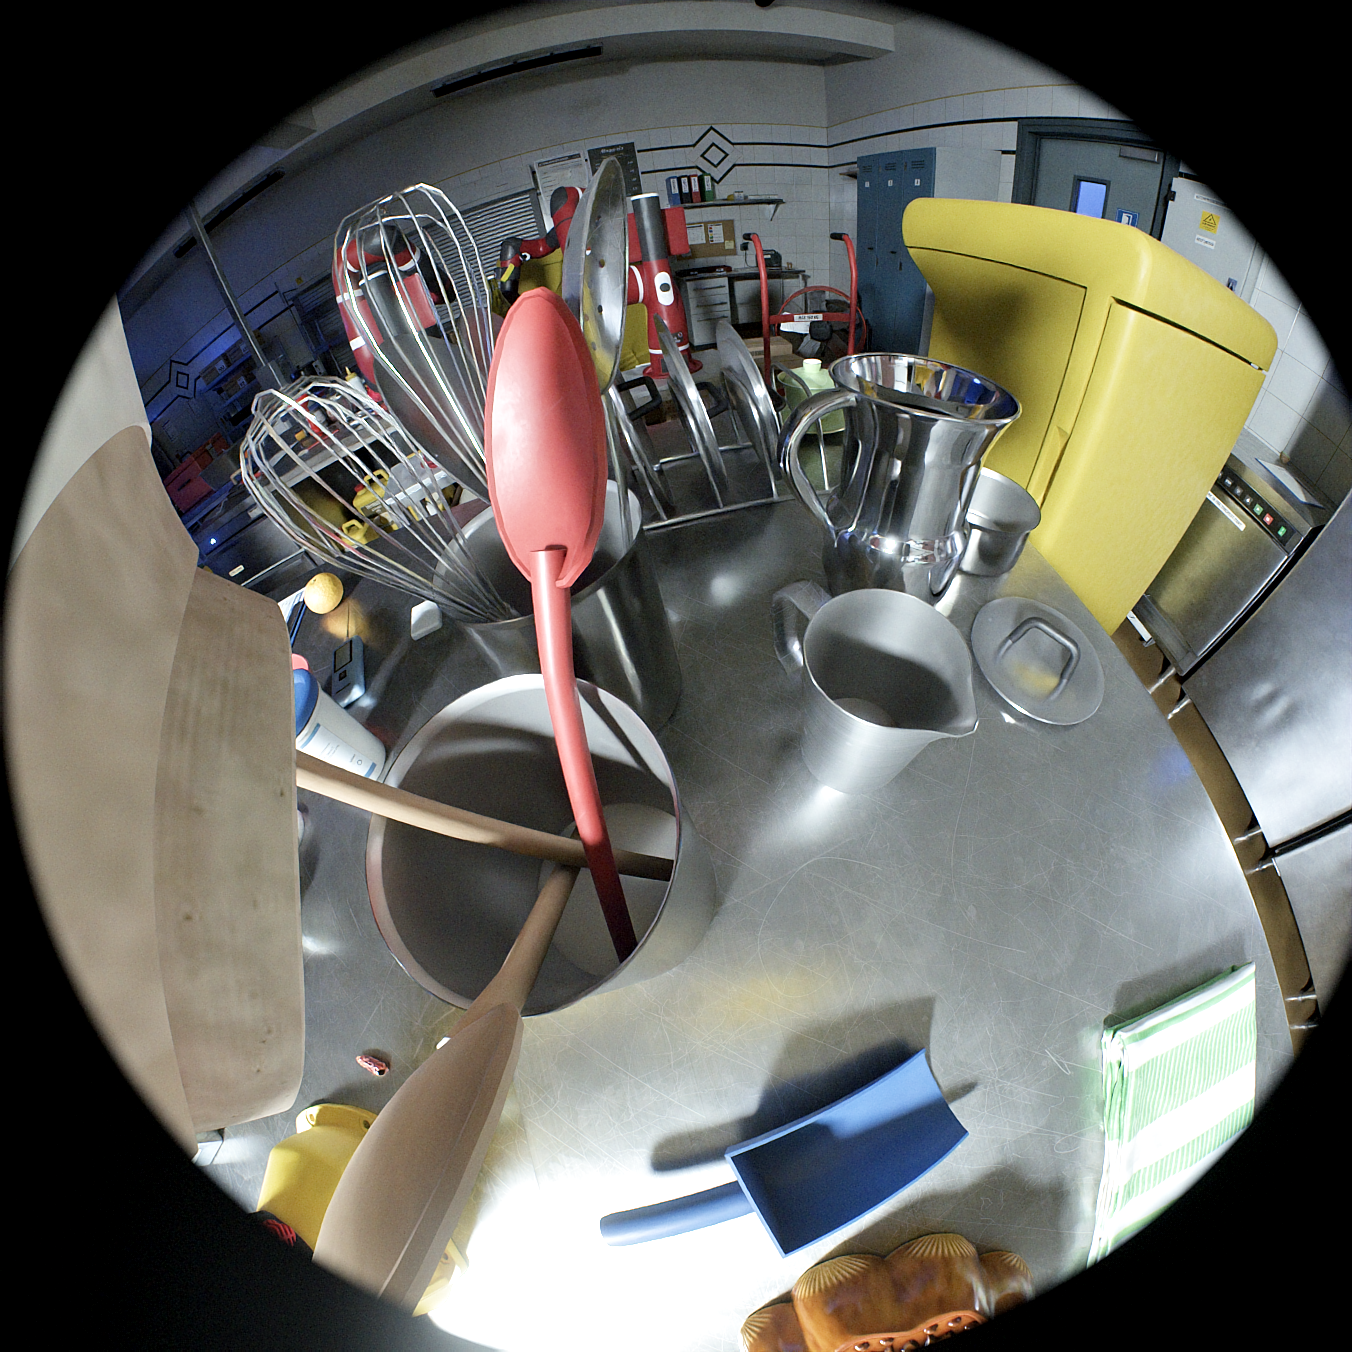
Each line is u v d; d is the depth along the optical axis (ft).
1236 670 2.602
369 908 1.015
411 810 0.468
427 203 6.663
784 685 1.128
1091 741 0.916
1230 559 2.443
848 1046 0.647
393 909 0.424
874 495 0.887
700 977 0.762
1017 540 1.124
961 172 4.085
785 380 1.757
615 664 0.810
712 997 0.737
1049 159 3.044
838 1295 0.267
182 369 6.692
